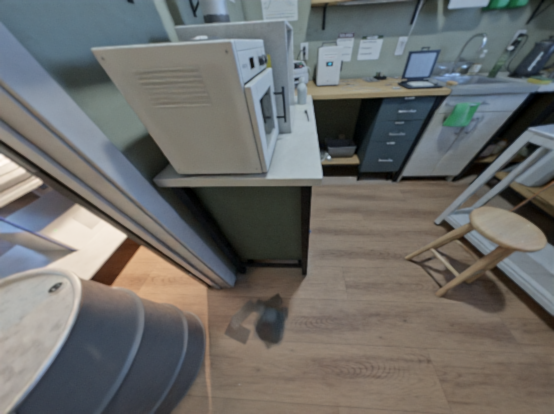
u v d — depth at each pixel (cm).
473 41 140.4
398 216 149.2
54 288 46.3
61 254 109.1
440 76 150.6
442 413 71.1
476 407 71.9
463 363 81.5
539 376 77.5
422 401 73.7
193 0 72.9
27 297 44.9
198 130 39.9
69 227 106.0
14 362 35.4
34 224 98.2
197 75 31.7
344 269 117.1
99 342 43.5
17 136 31.7
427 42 141.9
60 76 33.0
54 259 106.7
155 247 69.8
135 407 54.1
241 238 88.6
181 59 30.0
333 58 126.5
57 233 100.7
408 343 87.7
